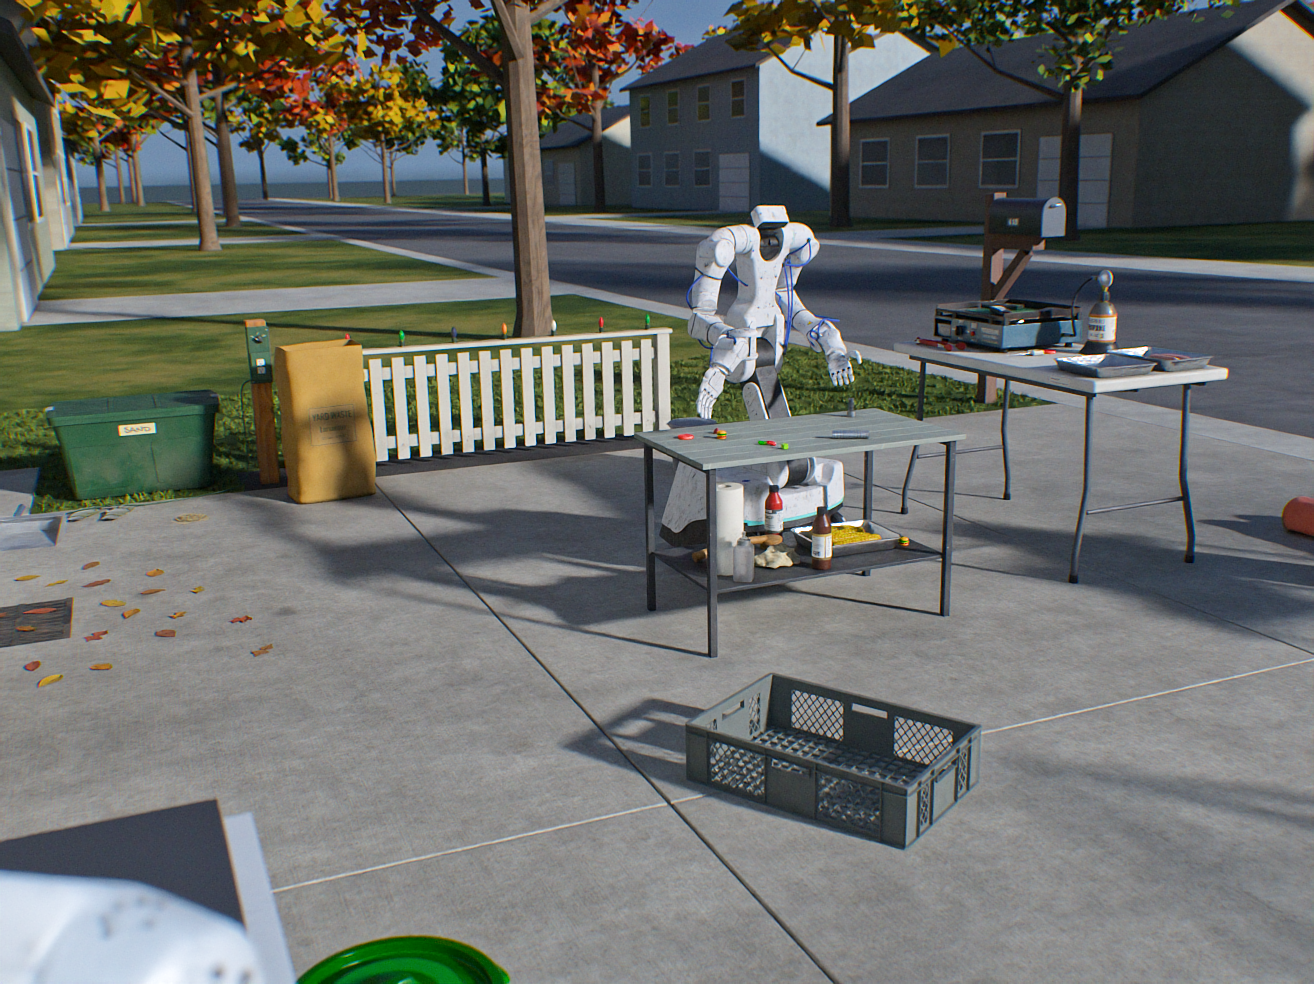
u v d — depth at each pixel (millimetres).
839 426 4247
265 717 3546
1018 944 2438
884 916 2539
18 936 590
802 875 2693
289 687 3754
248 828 1396
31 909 597
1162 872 2676
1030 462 6418
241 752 3331
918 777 2793
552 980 2359
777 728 3408
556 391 8756
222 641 4143
